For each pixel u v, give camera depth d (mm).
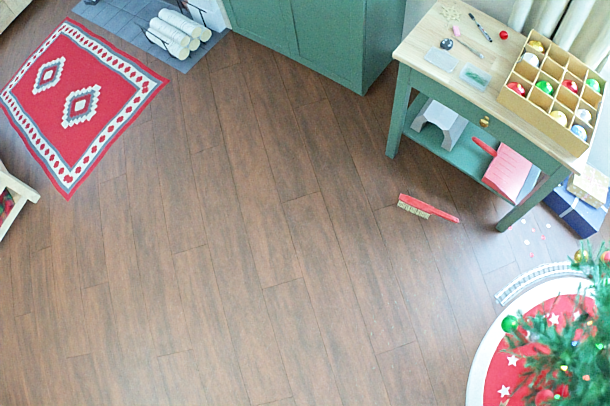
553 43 1040
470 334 1517
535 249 1599
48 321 1725
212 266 1742
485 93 1085
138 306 1711
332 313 1619
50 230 1904
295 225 1767
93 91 2198
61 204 1950
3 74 2477
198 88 2091
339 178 1820
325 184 1817
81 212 1916
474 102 1093
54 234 1892
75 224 1896
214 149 1944
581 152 950
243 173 1881
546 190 1185
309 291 1661
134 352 1637
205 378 1573
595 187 1446
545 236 1612
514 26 1194
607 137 1382
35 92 2300
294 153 1887
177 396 1552
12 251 1891
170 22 2097
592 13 938
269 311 1649
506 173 1528
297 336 1601
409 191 1763
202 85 2095
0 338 1712
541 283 1543
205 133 1983
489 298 1557
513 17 1164
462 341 1512
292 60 2085
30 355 1666
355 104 1946
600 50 957
